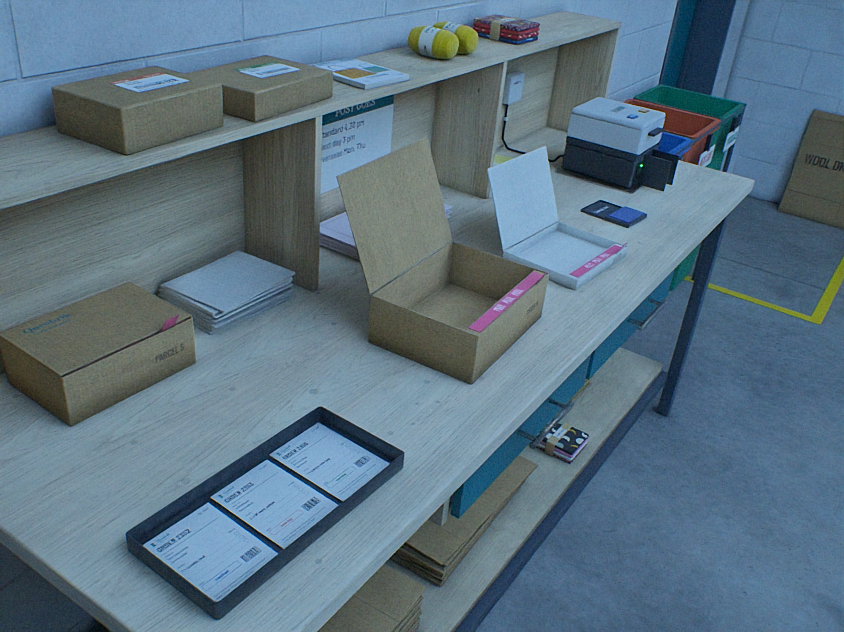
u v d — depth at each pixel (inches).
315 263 63.03
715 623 83.26
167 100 46.59
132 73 50.13
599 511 96.22
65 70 48.54
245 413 50.06
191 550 39.94
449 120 83.26
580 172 92.80
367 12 70.30
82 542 40.11
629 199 87.93
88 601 37.54
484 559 77.86
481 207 82.38
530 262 69.97
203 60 57.05
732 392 120.85
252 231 65.40
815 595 87.69
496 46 79.77
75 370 46.59
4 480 43.35
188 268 62.08
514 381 55.60
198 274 60.76
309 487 44.51
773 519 97.56
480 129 81.59
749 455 108.00
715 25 172.60
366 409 51.45
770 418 115.84
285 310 61.29
